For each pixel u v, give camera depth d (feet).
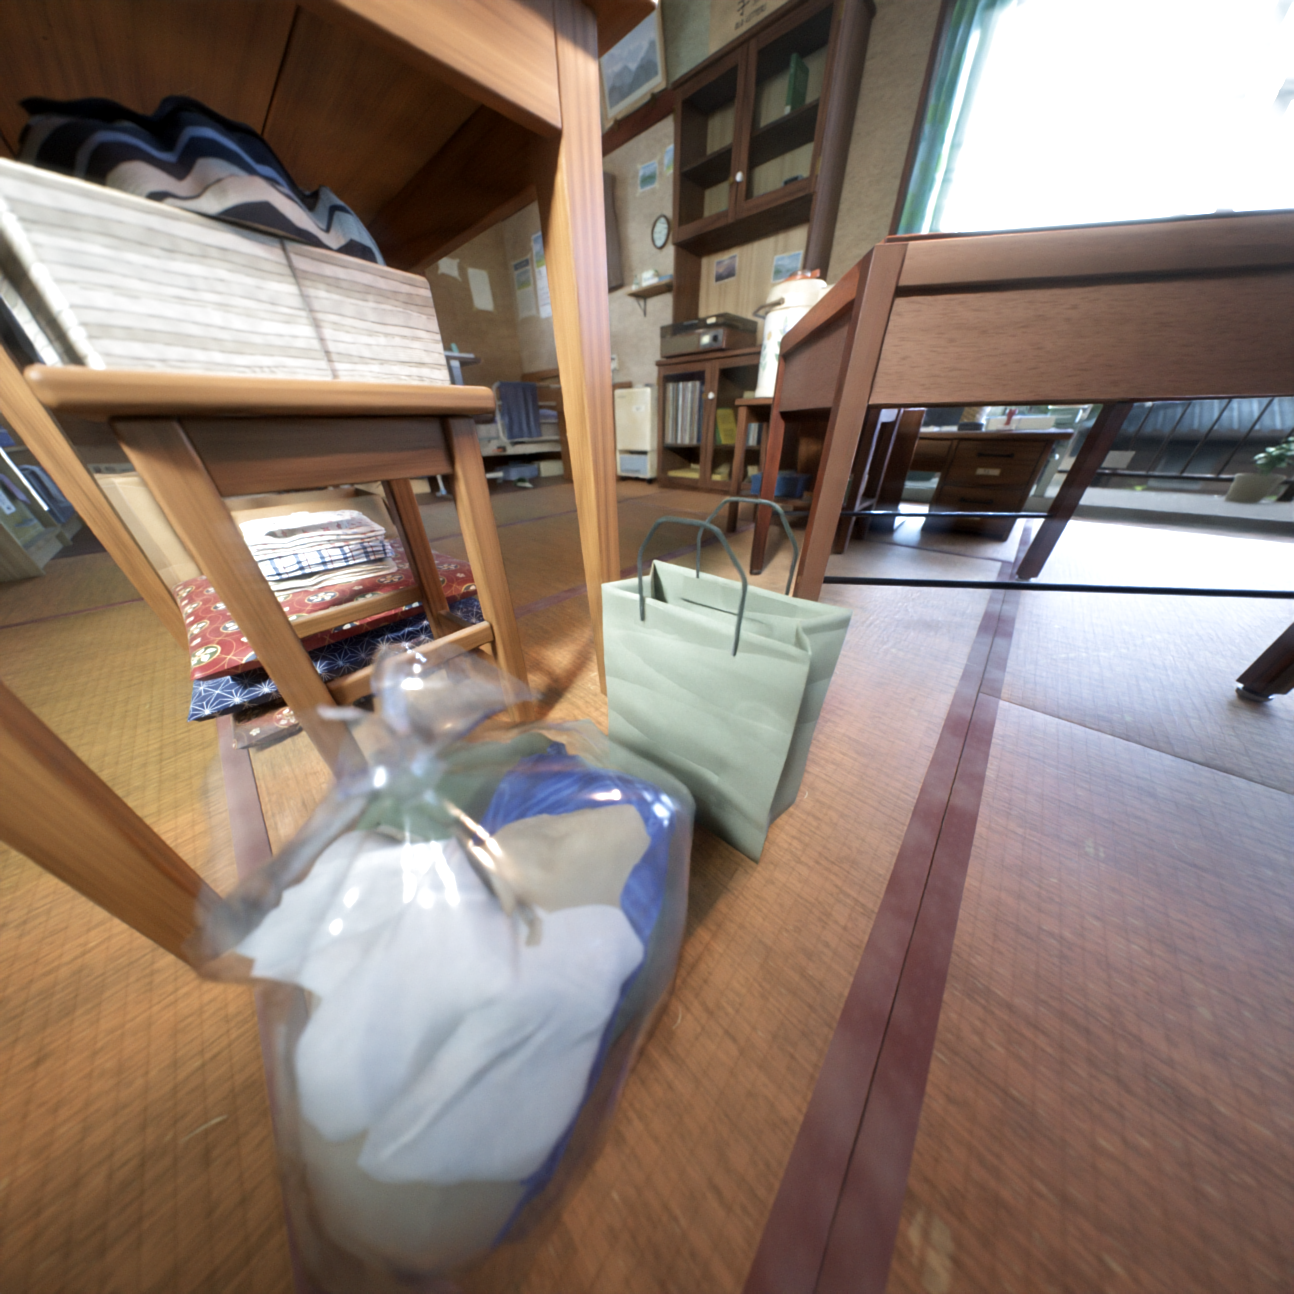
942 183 5.025
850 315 1.619
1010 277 1.320
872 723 1.896
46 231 0.648
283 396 0.845
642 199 7.599
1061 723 1.871
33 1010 1.009
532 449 9.882
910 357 1.493
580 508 1.597
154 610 2.452
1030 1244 0.700
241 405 0.805
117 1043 0.951
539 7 0.897
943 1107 0.840
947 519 4.802
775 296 3.848
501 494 8.215
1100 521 5.292
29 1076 0.906
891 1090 0.861
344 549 2.051
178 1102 0.866
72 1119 0.848
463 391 1.117
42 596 3.561
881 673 2.263
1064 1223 0.718
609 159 7.734
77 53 1.067
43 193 0.637
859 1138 0.807
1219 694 2.041
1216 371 1.397
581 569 3.958
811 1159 0.782
